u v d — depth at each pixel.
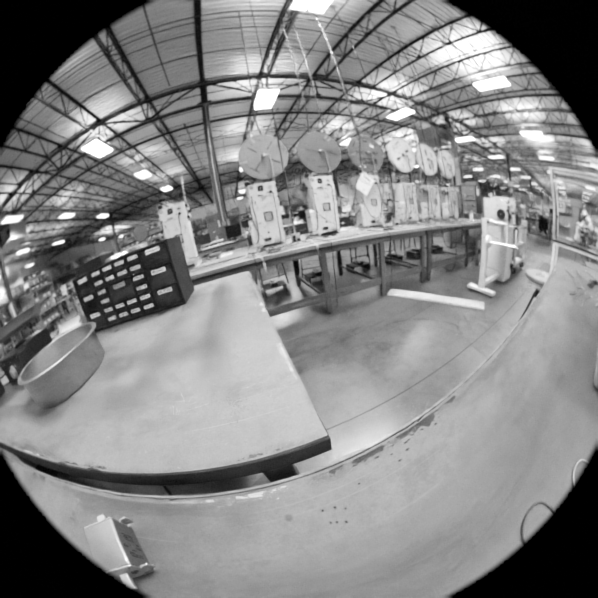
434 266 2.611
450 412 0.151
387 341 1.646
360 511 0.095
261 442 0.170
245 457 0.155
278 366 0.277
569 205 2.037
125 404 0.218
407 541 0.059
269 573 0.052
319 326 2.080
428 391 1.075
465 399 0.156
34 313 0.292
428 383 1.133
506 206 1.646
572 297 0.194
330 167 2.371
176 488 0.682
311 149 2.223
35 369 0.215
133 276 0.534
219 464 0.147
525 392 0.121
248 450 0.162
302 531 0.086
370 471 0.125
